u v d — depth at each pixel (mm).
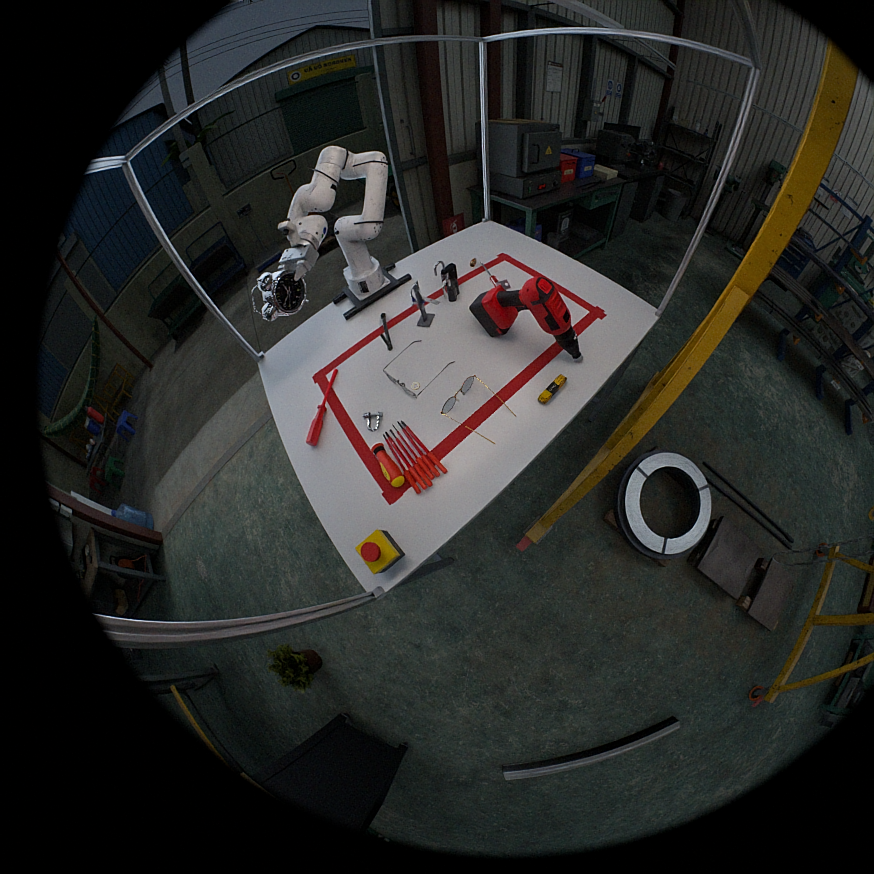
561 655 955
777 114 1318
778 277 1605
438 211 1761
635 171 2347
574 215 2942
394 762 389
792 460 1435
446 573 1193
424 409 671
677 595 1078
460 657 947
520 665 929
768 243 344
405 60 817
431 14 533
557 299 621
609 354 768
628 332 816
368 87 2343
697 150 2714
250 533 1157
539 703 794
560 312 630
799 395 1754
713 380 1822
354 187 3596
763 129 1669
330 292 2323
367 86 2318
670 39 224
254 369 1840
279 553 1131
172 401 1621
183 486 1205
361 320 837
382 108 995
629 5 805
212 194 1787
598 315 850
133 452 1209
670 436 1591
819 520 1136
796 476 1363
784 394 1759
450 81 1049
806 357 2022
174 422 1498
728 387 1790
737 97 1465
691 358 564
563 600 1122
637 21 1028
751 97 222
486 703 794
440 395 693
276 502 1298
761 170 2162
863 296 1529
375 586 448
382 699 746
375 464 593
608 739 604
